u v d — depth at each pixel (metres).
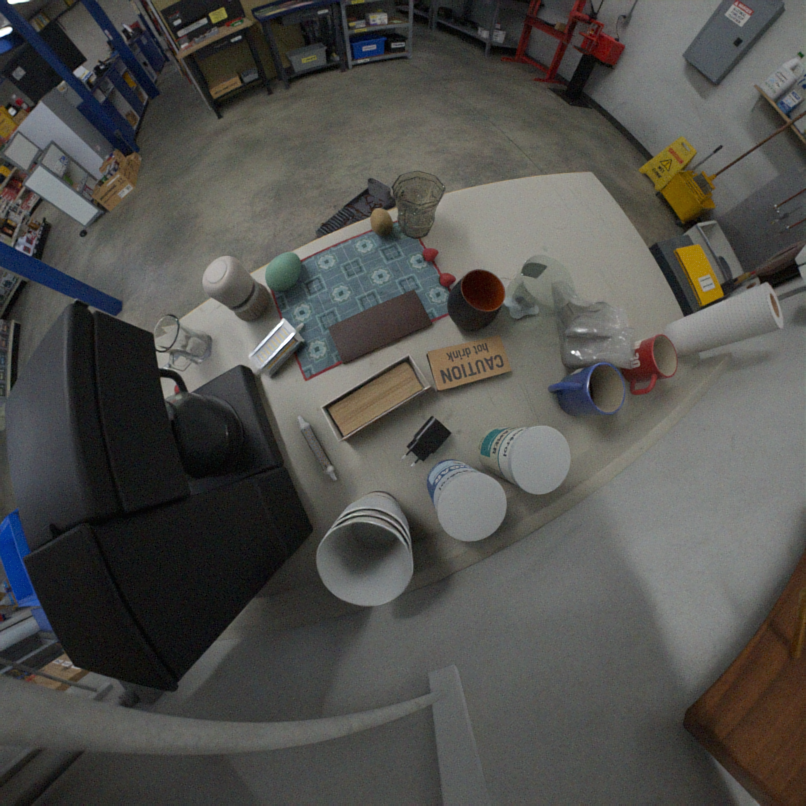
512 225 0.475
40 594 0.080
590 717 0.078
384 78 1.571
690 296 0.808
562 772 0.051
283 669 0.232
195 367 0.453
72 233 1.488
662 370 0.395
